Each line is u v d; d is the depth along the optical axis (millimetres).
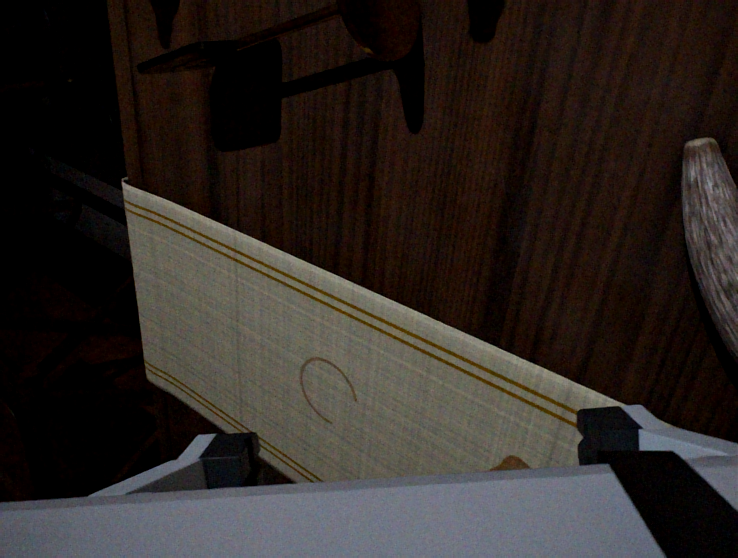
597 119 283
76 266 2512
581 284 316
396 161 365
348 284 425
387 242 391
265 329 509
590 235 304
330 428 498
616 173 286
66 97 2090
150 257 586
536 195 315
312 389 495
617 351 316
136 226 579
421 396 418
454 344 383
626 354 314
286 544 81
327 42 367
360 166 384
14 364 1223
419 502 88
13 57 2178
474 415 393
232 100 439
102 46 1847
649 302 297
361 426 471
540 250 325
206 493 98
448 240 360
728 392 288
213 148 472
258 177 450
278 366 515
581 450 144
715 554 61
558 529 79
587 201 299
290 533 83
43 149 2338
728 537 65
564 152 298
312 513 88
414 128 349
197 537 84
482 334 368
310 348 479
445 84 327
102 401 1246
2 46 2073
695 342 290
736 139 251
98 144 2061
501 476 94
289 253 457
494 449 392
